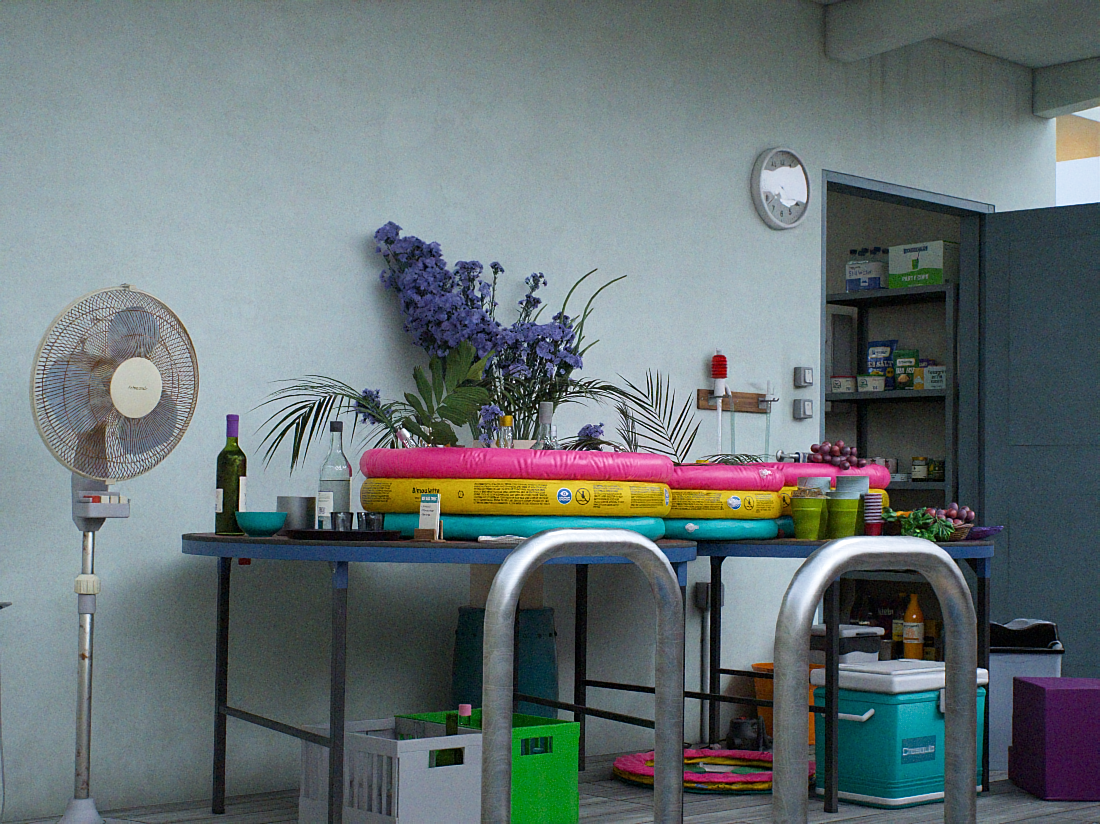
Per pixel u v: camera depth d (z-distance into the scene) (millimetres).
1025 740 5561
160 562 5102
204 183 5228
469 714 4814
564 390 5695
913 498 8521
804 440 6994
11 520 4806
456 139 5864
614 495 4476
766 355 6857
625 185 6376
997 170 7913
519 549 2501
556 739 4766
